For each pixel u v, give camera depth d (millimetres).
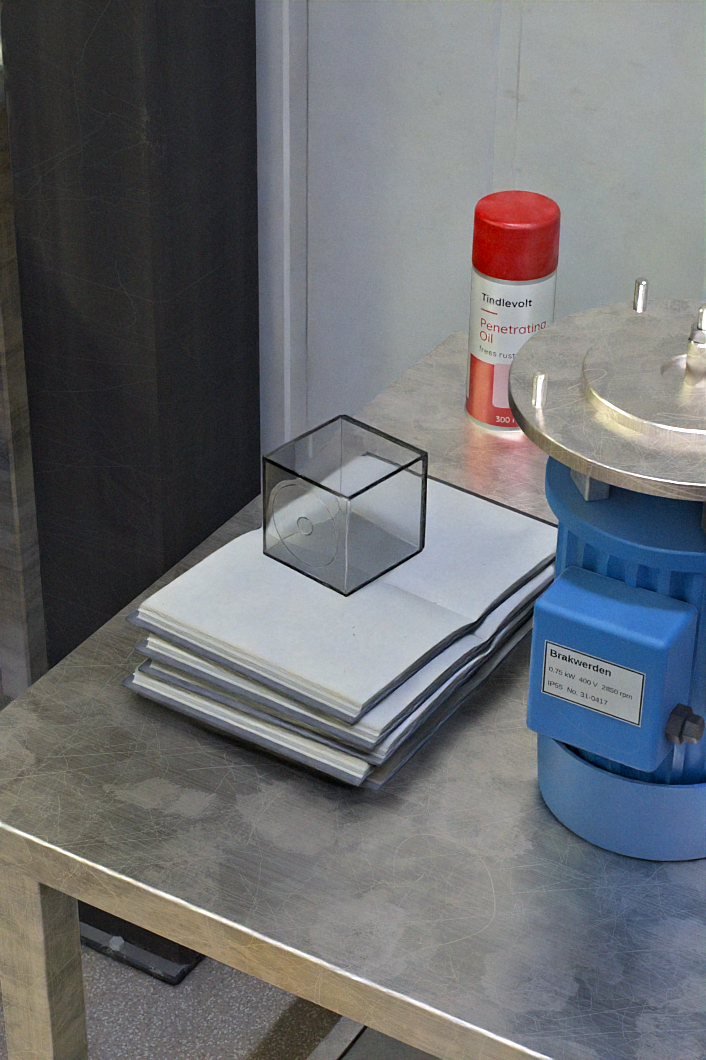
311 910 1312
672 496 1176
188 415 2011
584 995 1257
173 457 2009
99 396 2008
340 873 1338
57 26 1835
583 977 1268
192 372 1995
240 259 2011
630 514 1253
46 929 1458
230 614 1474
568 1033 1233
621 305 1335
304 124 1984
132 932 2348
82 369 2003
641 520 1248
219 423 2063
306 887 1328
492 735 1449
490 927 1301
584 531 1249
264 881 1332
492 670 1503
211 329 2002
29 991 1492
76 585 2141
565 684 1257
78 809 1384
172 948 2326
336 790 1402
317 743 1411
